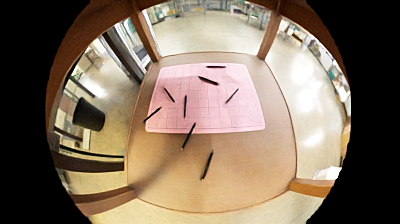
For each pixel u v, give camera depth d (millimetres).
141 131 398
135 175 308
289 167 251
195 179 301
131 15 221
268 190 231
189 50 942
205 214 221
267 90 434
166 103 444
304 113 511
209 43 992
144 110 444
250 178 276
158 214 327
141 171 318
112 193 154
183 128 387
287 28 989
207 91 452
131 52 527
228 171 303
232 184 277
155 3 221
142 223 254
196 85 473
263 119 369
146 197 261
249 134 353
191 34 1184
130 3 147
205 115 402
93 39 97
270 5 151
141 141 377
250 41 1028
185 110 409
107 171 287
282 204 236
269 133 342
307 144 392
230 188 271
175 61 587
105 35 234
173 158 341
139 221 260
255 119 373
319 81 674
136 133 395
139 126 409
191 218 320
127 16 200
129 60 529
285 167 258
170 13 2072
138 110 448
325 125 368
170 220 307
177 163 332
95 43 1453
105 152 523
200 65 539
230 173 298
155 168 325
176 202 257
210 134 371
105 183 386
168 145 364
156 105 445
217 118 392
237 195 252
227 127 373
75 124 283
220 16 1967
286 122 348
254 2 183
